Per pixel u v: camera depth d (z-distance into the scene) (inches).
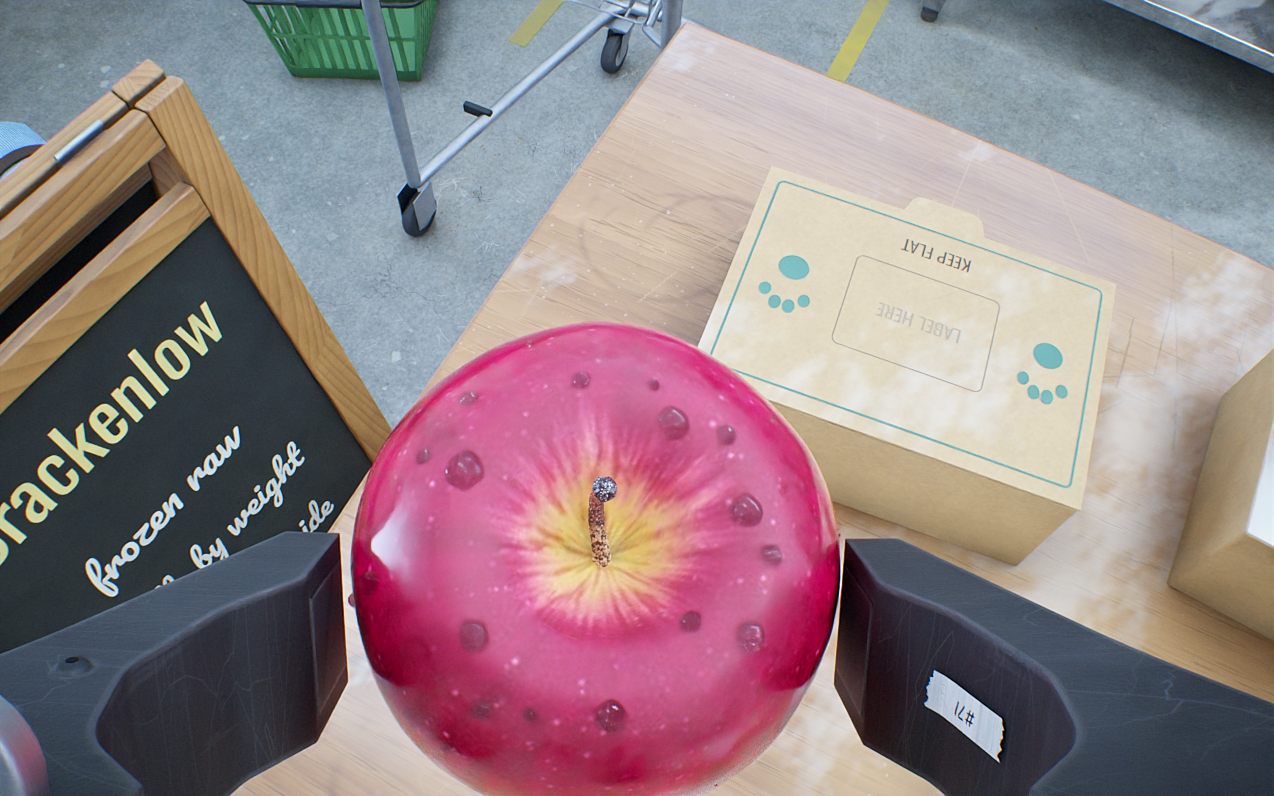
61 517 31.64
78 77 69.49
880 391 16.34
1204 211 69.00
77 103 68.31
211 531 37.69
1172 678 4.26
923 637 5.23
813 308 17.01
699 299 20.28
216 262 33.04
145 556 35.35
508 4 74.49
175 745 4.48
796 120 22.67
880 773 16.22
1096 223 21.83
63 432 30.52
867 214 18.01
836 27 75.18
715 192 21.56
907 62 73.87
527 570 5.51
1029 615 5.00
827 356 16.59
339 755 15.90
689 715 5.18
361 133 67.90
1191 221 68.47
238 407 36.45
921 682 5.27
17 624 31.64
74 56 70.47
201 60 70.62
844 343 16.72
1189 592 17.75
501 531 5.41
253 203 33.01
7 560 30.45
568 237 20.82
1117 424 19.48
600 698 5.13
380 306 61.55
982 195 21.98
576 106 69.90
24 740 2.94
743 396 5.88
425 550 5.31
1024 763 4.50
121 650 4.29
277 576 5.30
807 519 5.65
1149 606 17.76
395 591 5.38
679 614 5.39
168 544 36.08
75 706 3.76
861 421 16.07
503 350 6.01
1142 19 78.34
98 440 31.78
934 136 22.71
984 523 17.04
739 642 5.24
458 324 61.23
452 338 60.76
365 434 42.71
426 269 62.96
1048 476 15.79
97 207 30.89
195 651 4.62
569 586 5.78
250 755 5.08
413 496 5.45
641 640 5.34
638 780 5.35
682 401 5.62
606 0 42.62
